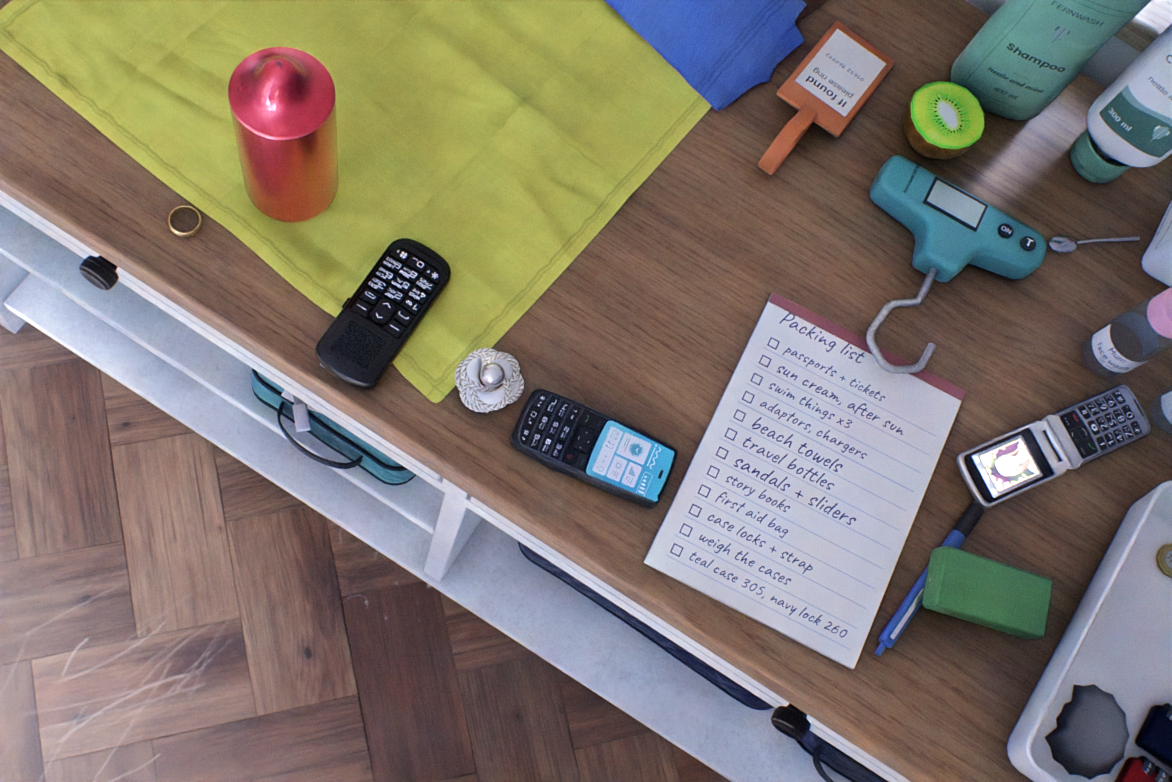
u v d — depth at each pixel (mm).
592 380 847
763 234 898
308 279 836
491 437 825
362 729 1470
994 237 894
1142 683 840
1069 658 801
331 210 853
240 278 830
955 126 907
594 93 910
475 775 1475
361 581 1519
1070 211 943
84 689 1437
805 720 901
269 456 1460
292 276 835
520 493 817
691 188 900
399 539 1455
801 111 906
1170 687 843
